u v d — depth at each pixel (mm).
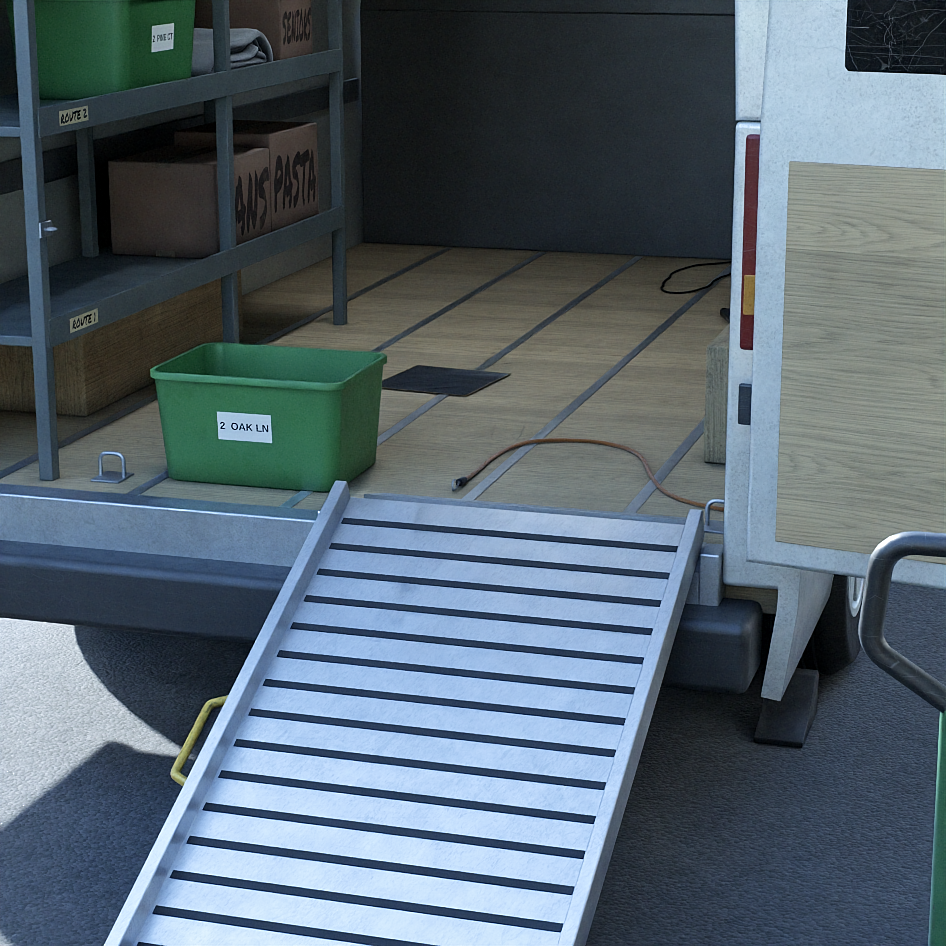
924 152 3348
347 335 5581
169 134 5566
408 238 6990
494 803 3340
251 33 5133
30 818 4041
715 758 4313
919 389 3434
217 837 3358
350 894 3233
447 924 3167
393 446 4471
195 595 3949
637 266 6589
